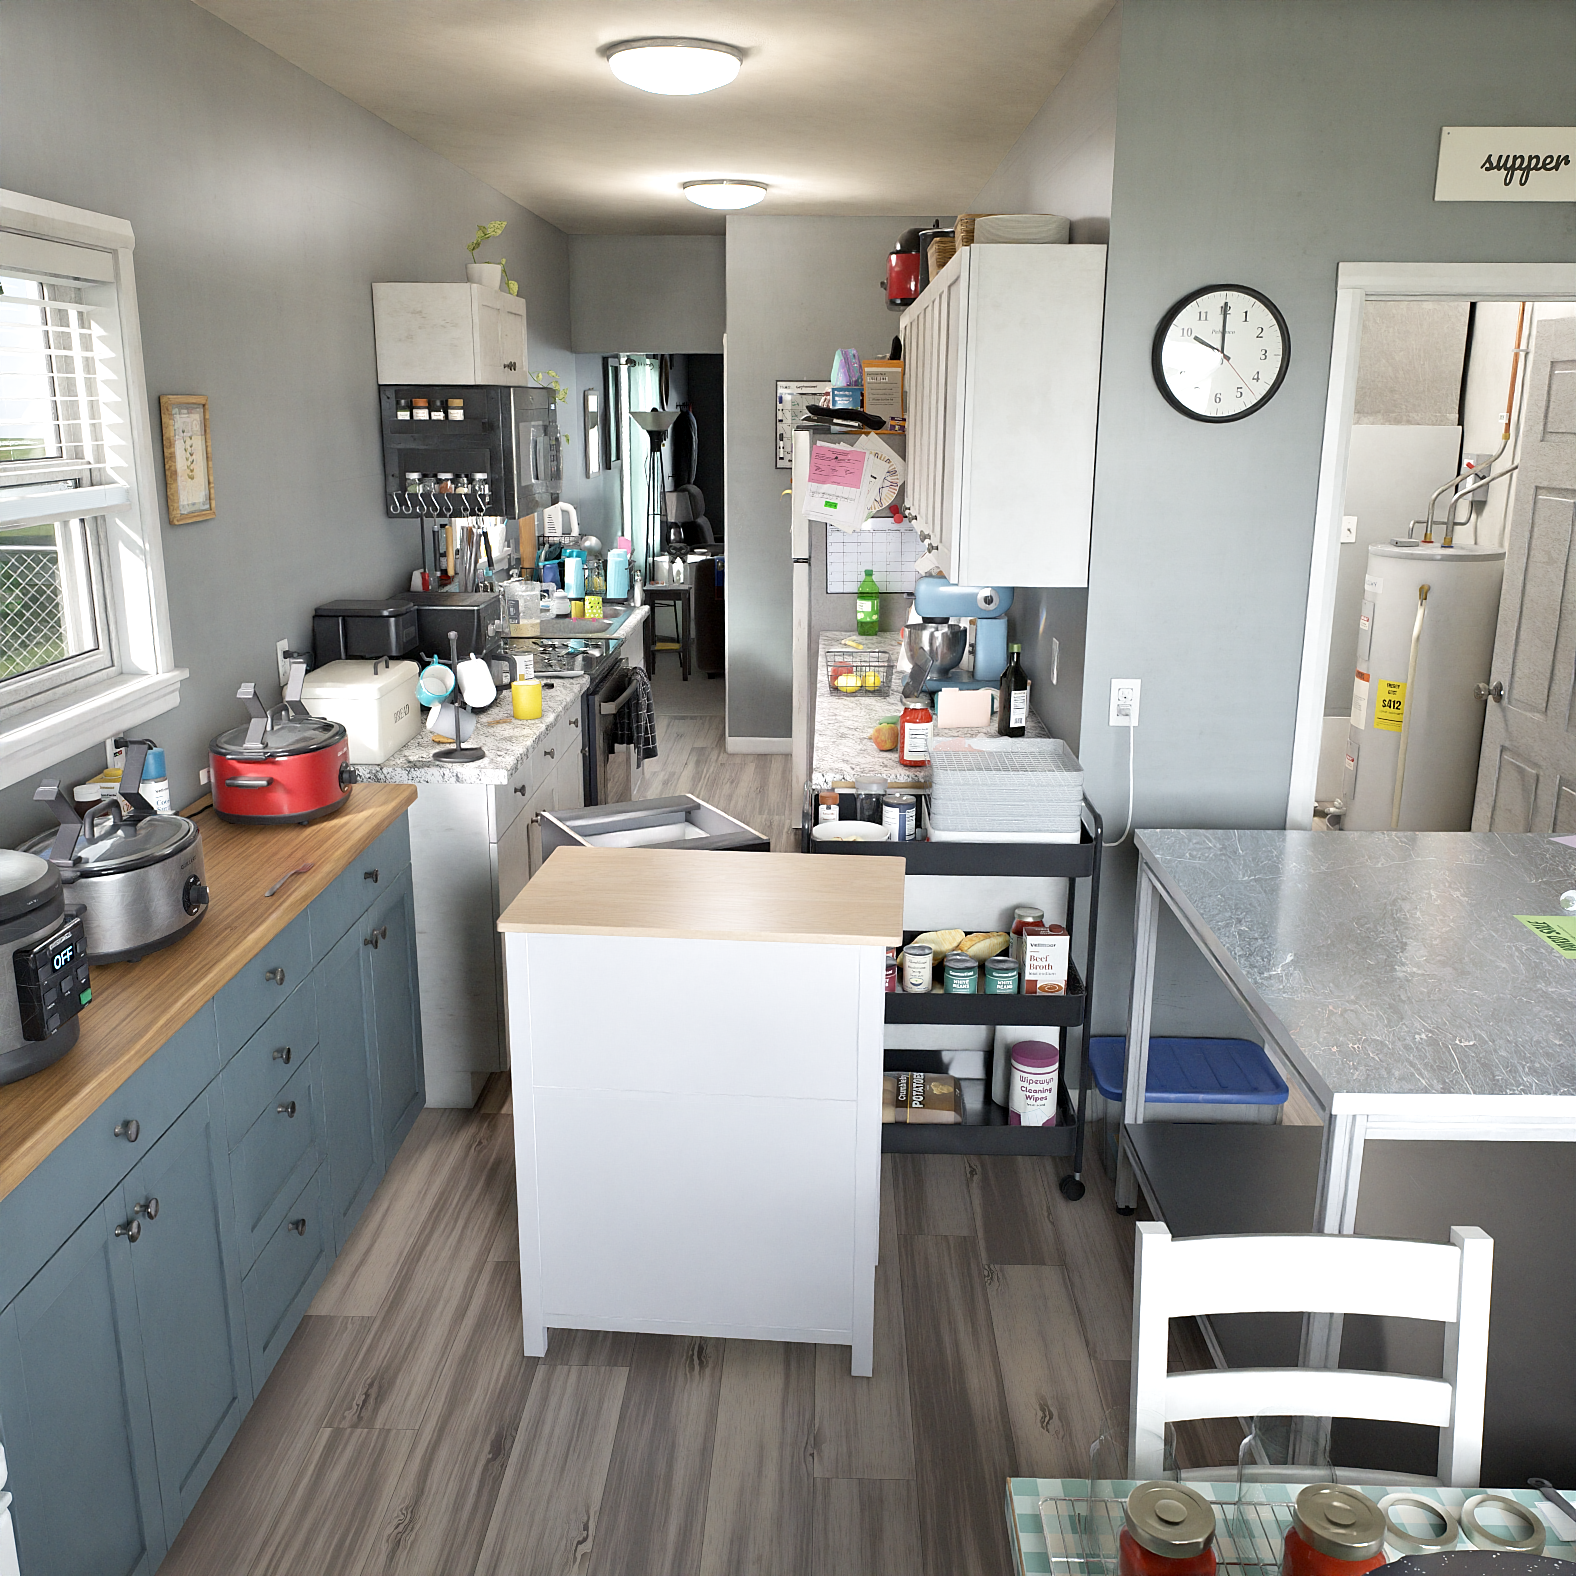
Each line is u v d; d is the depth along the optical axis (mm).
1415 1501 1461
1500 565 5822
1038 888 3690
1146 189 3270
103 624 3099
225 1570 2354
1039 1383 2815
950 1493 2531
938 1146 3399
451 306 4617
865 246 7125
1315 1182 3088
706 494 15076
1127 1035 3312
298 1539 2419
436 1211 3393
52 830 2514
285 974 2731
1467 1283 1599
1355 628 6722
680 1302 2829
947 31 3524
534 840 4174
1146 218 3285
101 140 2900
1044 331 3366
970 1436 2670
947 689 4112
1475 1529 1413
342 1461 2596
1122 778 3612
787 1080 2692
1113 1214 3401
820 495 5695
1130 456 3417
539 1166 2781
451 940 3765
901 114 4558
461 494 4678
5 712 2718
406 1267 3174
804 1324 2818
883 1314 3024
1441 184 3241
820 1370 2848
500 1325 2979
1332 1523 1241
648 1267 2816
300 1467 2581
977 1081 3767
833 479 5673
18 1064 1943
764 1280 2801
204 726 3415
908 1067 3781
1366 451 6522
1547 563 4174
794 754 5982
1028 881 3686
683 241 7994
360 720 3650
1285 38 3186
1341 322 3318
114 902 2327
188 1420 2354
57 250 2737
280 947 2704
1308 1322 2123
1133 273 3315
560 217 7255
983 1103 3650
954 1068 3779
